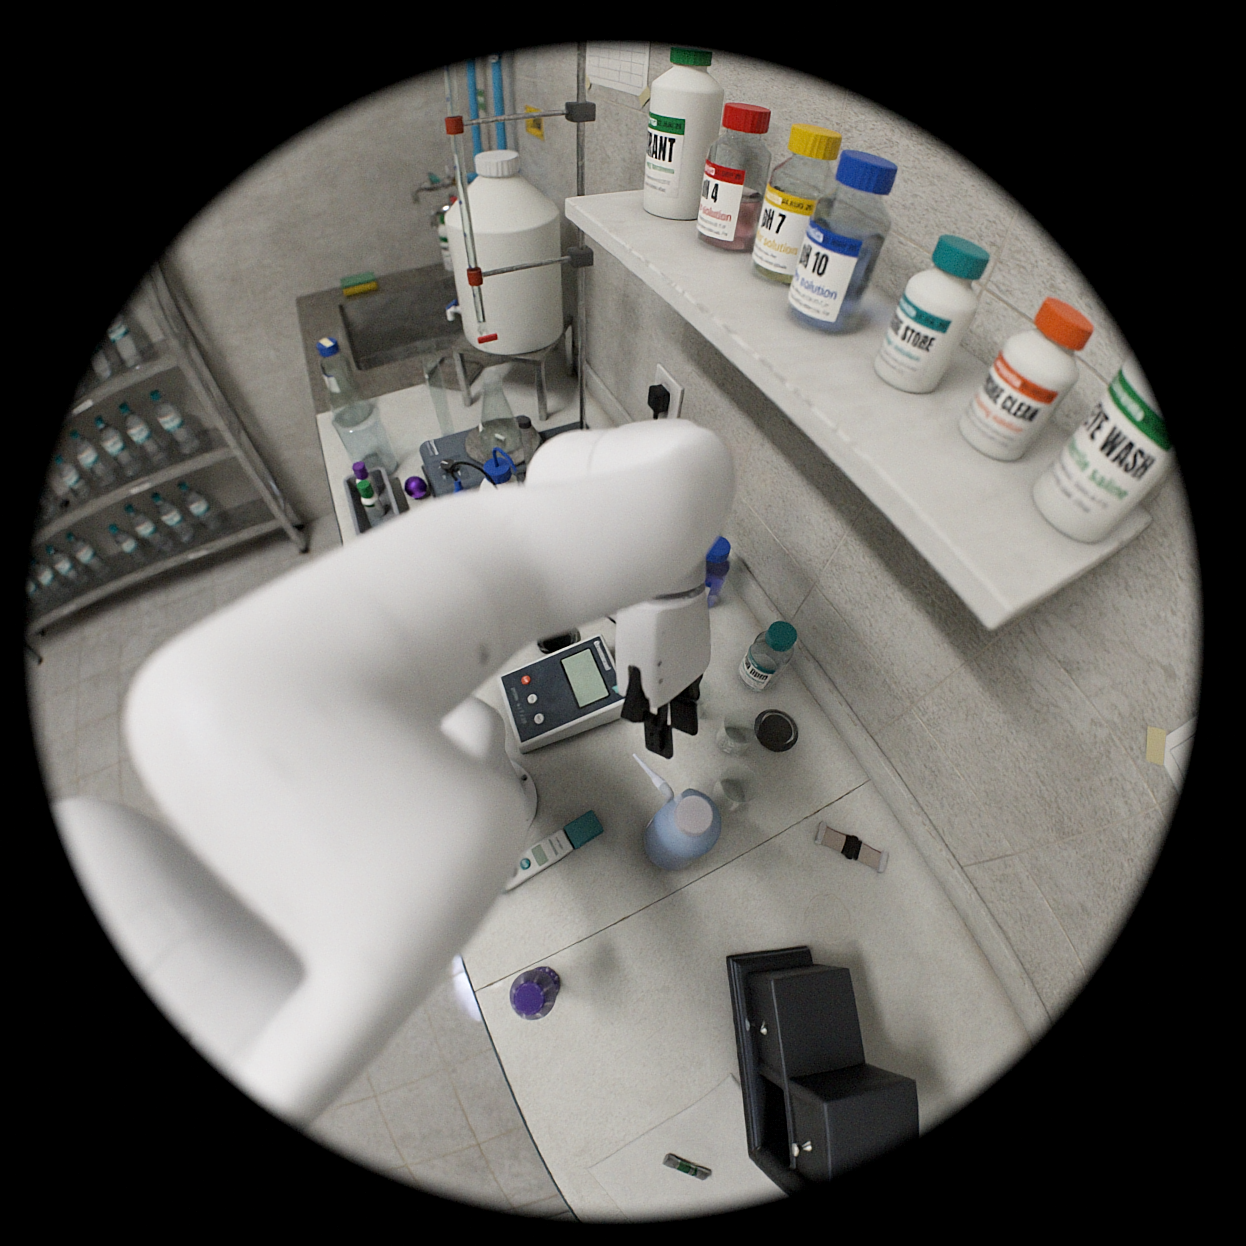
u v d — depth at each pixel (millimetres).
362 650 166
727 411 752
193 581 1920
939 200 355
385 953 129
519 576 224
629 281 856
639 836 681
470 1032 1228
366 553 190
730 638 846
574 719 710
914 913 635
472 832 147
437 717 196
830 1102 367
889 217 316
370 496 903
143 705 137
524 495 233
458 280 907
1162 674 331
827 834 686
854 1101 367
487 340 766
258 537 2032
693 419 845
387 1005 133
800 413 347
